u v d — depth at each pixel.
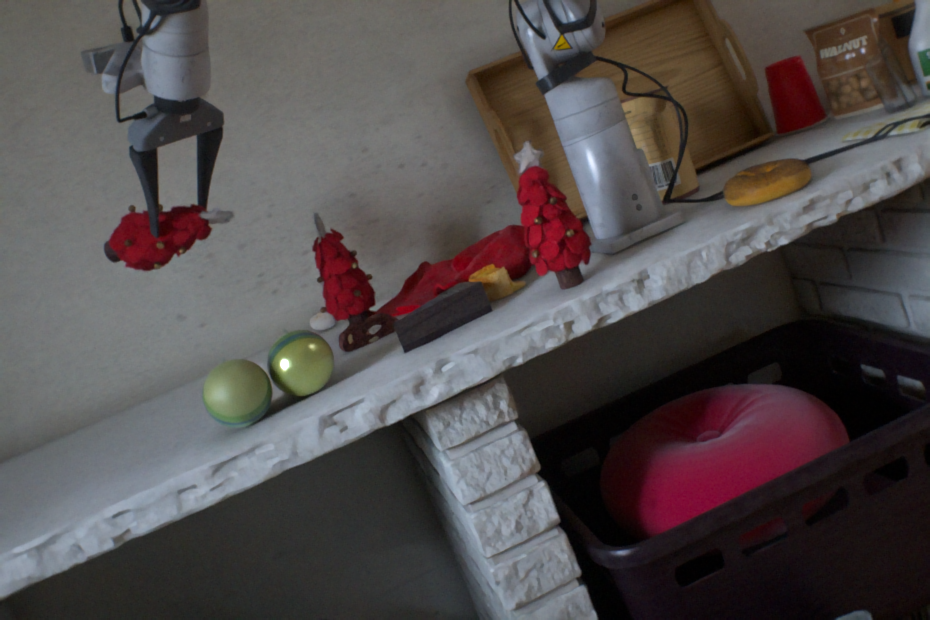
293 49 1.513
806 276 1.718
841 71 1.536
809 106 1.599
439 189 1.591
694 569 1.312
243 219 1.521
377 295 1.584
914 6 1.610
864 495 1.177
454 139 1.589
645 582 1.134
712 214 1.233
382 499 1.620
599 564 1.144
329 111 1.536
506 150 1.543
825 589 1.190
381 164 1.564
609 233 1.252
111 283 1.483
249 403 1.052
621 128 1.226
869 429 1.527
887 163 1.153
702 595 1.149
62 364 1.478
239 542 1.569
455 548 1.548
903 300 1.479
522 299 1.174
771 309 1.760
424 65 1.565
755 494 1.125
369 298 1.374
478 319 1.158
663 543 1.105
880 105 1.522
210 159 1.155
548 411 1.676
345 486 1.602
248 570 1.577
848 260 1.574
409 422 1.354
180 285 1.508
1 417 1.464
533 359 1.659
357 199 1.561
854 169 1.169
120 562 1.527
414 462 1.627
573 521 1.230
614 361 1.696
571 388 1.682
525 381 1.660
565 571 1.140
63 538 0.971
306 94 1.525
